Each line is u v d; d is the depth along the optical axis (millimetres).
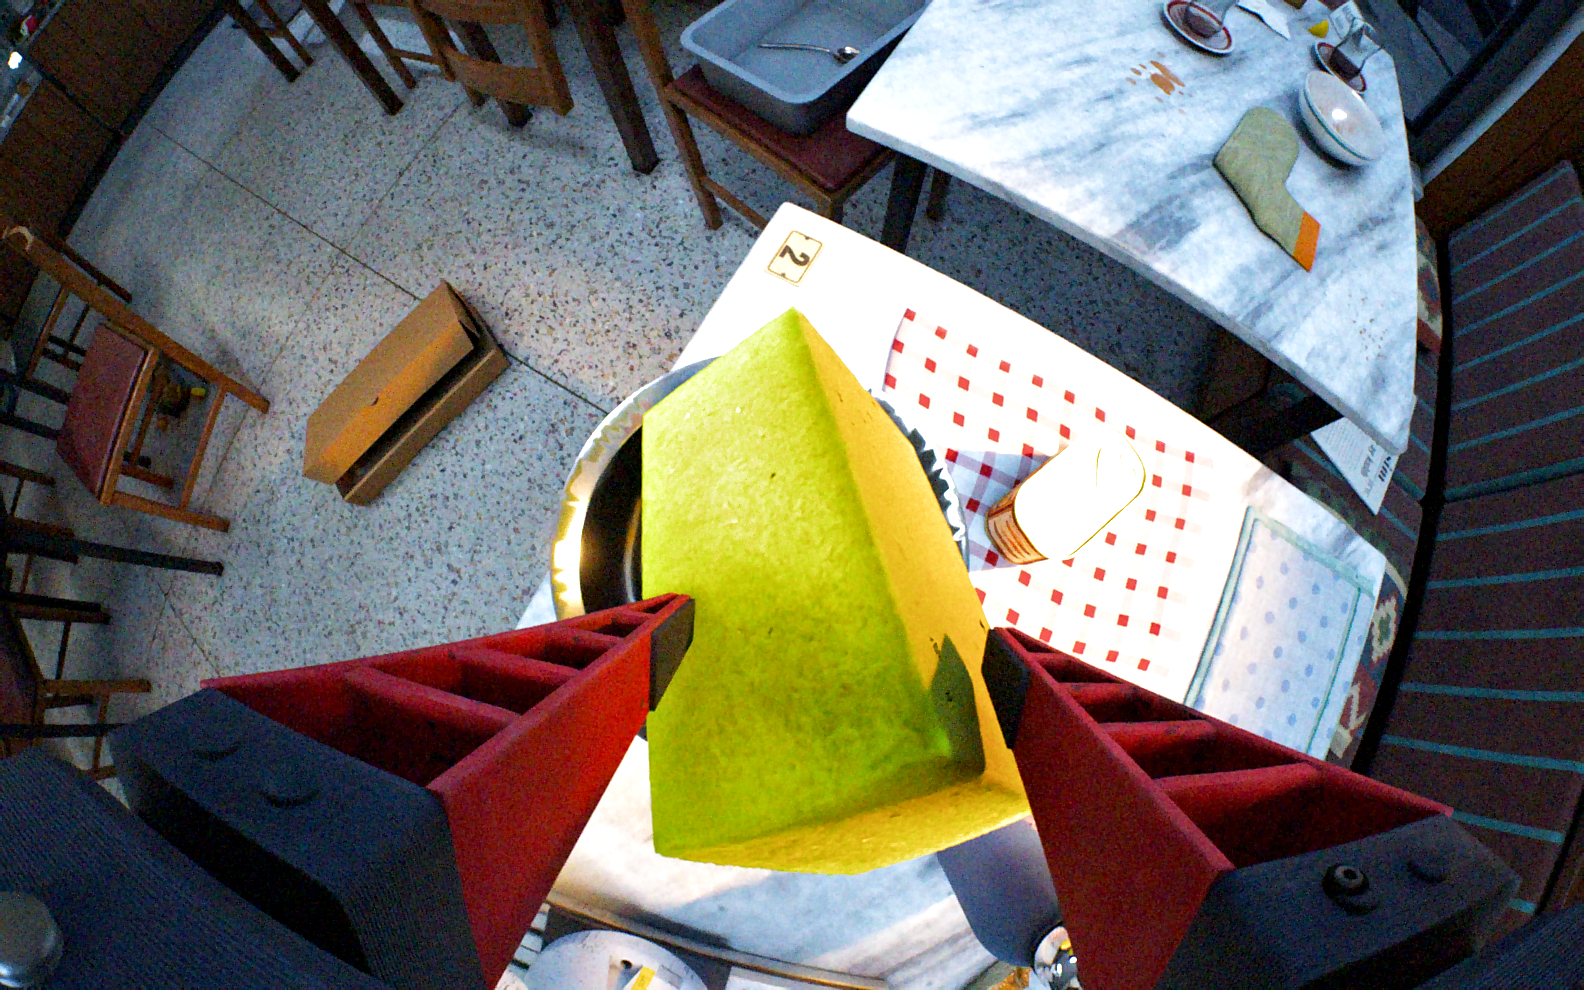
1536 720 308
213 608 1267
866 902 396
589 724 64
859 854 110
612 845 419
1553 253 441
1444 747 448
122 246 1689
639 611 99
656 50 911
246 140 1706
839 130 904
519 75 1015
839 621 98
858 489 112
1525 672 360
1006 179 532
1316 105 527
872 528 105
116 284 1499
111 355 962
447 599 1235
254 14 1998
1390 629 579
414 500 1294
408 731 52
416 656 61
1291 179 519
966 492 466
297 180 1597
